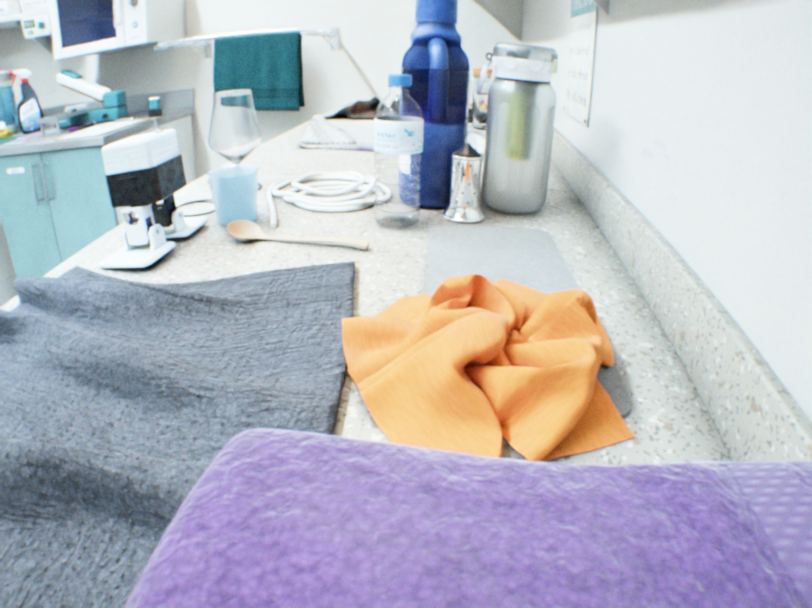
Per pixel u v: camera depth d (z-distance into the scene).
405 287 0.464
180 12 1.721
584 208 0.707
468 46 1.730
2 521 0.199
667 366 0.355
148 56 1.867
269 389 0.304
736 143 0.301
